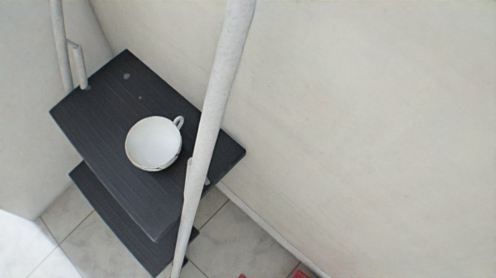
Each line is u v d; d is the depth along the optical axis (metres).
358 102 0.249
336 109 0.279
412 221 0.309
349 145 0.304
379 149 0.271
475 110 0.164
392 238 0.372
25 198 0.811
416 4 0.149
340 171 0.355
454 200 0.234
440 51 0.158
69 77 0.568
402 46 0.178
